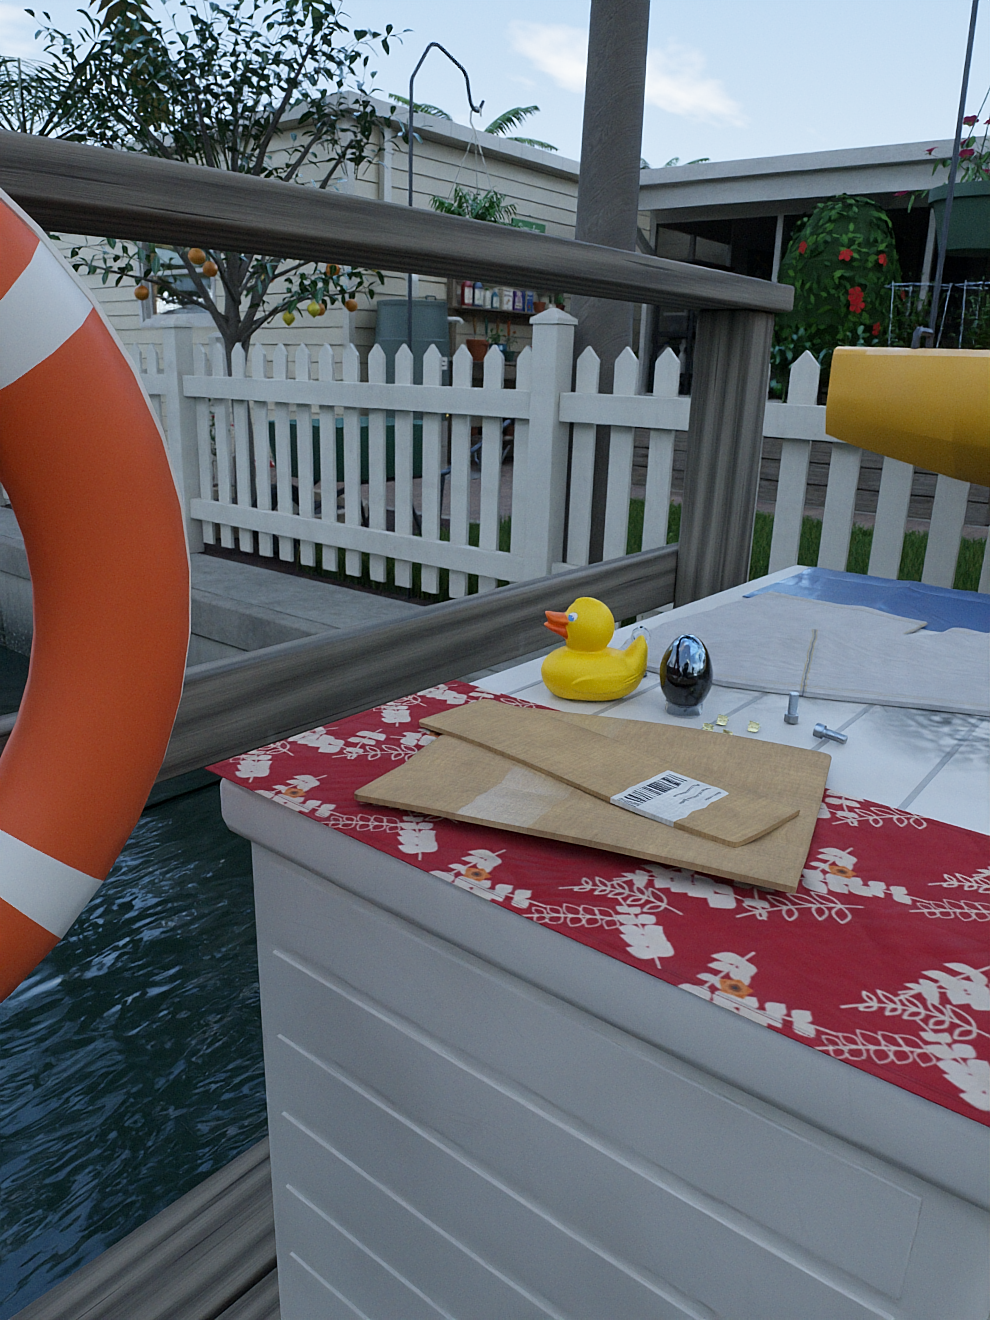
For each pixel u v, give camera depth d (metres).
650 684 0.883
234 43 4.381
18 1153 1.716
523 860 0.561
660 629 1.047
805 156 7.035
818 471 6.219
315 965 0.673
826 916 0.510
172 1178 1.678
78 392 0.529
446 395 3.113
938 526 2.281
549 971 0.507
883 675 0.906
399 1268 0.691
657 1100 0.494
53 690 0.576
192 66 4.669
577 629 0.810
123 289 8.948
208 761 0.894
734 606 1.159
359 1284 0.727
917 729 0.788
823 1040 0.414
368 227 0.763
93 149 0.581
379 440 3.403
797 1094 0.424
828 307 6.746
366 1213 0.698
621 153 2.727
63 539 0.555
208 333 8.273
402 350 3.243
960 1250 0.406
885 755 0.733
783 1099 0.430
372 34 4.226
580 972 0.493
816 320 6.848
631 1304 0.539
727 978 0.456
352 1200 0.706
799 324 6.979
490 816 0.585
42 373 0.513
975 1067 0.399
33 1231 1.559
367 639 1.027
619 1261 0.542
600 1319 0.559
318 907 0.650
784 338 7.220
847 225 6.701
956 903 0.525
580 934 0.489
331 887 0.640
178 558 0.614
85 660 0.578
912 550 4.412
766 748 0.703
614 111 2.698
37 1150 1.724
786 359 6.548
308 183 7.139
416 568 3.635
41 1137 1.754
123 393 0.556
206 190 0.646
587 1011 0.499
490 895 0.523
